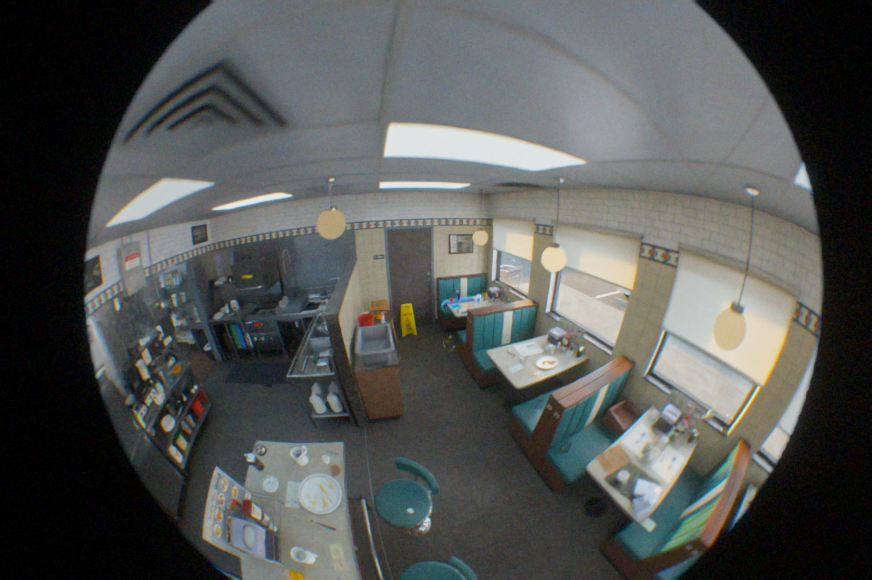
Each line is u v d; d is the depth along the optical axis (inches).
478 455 75.43
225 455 43.35
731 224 28.01
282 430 72.10
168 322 50.88
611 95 14.68
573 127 26.59
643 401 61.32
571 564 22.38
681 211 45.83
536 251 127.27
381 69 14.57
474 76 16.88
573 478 46.55
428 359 141.52
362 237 149.85
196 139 10.88
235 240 113.03
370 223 148.91
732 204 26.04
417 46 11.65
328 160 45.93
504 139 37.94
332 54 10.37
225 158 22.93
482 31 9.67
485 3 6.43
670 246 52.47
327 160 46.36
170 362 43.27
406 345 156.36
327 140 32.38
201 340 101.94
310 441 71.57
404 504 35.02
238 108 11.70
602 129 24.28
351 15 6.35
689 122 11.35
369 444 77.40
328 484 28.55
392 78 16.41
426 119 29.05
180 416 33.09
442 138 38.89
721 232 32.29
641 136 21.54
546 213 114.44
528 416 75.89
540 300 127.93
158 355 38.37
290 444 35.38
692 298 44.83
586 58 10.24
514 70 14.98
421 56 13.22
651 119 15.51
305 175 57.88
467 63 14.51
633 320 69.97
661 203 52.93
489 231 180.01
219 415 62.06
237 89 8.10
